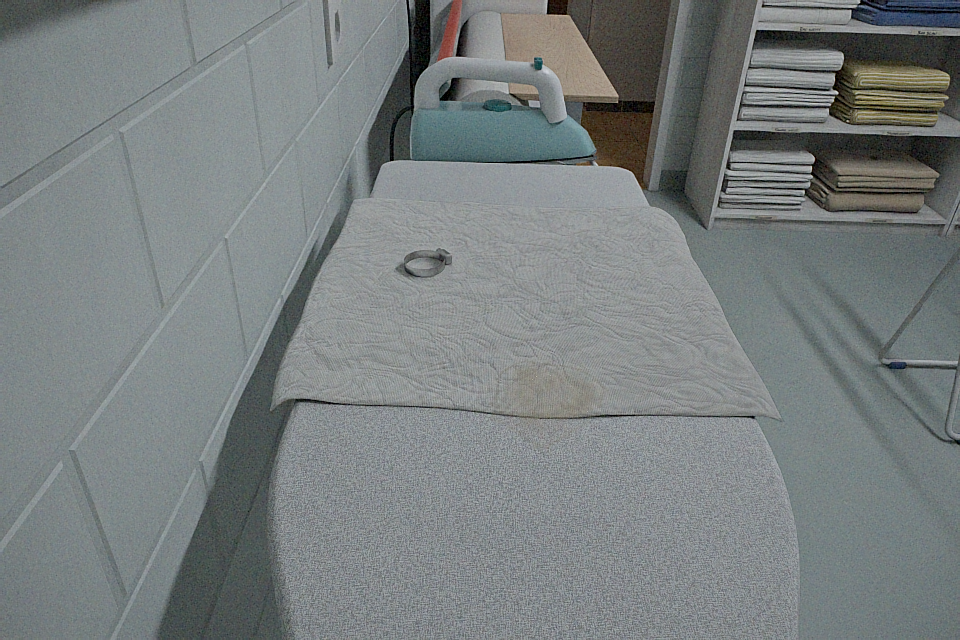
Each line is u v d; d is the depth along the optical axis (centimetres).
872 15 258.7
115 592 40.9
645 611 39.2
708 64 300.7
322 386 55.0
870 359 217.7
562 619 38.6
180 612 50.0
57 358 34.2
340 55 96.7
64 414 35.0
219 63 54.5
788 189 291.9
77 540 36.5
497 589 40.1
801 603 142.6
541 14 192.1
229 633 60.5
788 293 251.8
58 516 34.7
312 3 83.5
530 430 51.8
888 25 258.1
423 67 248.3
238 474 61.6
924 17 256.4
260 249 66.1
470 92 120.8
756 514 45.5
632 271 73.4
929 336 229.9
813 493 168.7
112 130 39.0
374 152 136.9
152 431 44.7
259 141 65.3
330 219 97.4
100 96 37.4
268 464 70.8
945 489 171.1
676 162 325.7
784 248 283.2
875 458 179.8
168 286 46.4
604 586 40.5
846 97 278.3
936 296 252.9
